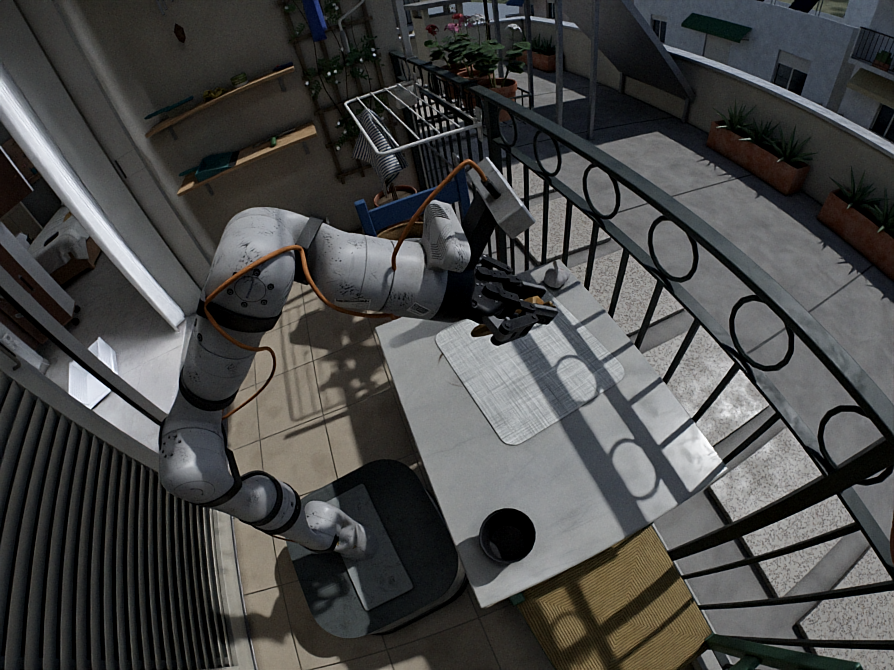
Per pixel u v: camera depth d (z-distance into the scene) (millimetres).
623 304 1745
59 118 1122
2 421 541
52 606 485
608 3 2166
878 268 1656
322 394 1712
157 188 1630
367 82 1807
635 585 720
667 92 3096
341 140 1944
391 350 880
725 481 1173
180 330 2171
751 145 2297
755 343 1525
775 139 2160
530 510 623
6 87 901
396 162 1410
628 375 751
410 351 871
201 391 346
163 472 380
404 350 875
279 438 1599
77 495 700
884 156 1480
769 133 2217
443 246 316
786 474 1124
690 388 1426
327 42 1570
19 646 373
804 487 436
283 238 293
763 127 2313
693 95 2804
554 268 890
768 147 2309
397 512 1056
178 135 1595
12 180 1727
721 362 1470
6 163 1638
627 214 2217
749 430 1292
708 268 1853
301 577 961
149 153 1582
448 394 789
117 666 570
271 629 1104
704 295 1744
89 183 1406
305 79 1653
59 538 590
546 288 930
